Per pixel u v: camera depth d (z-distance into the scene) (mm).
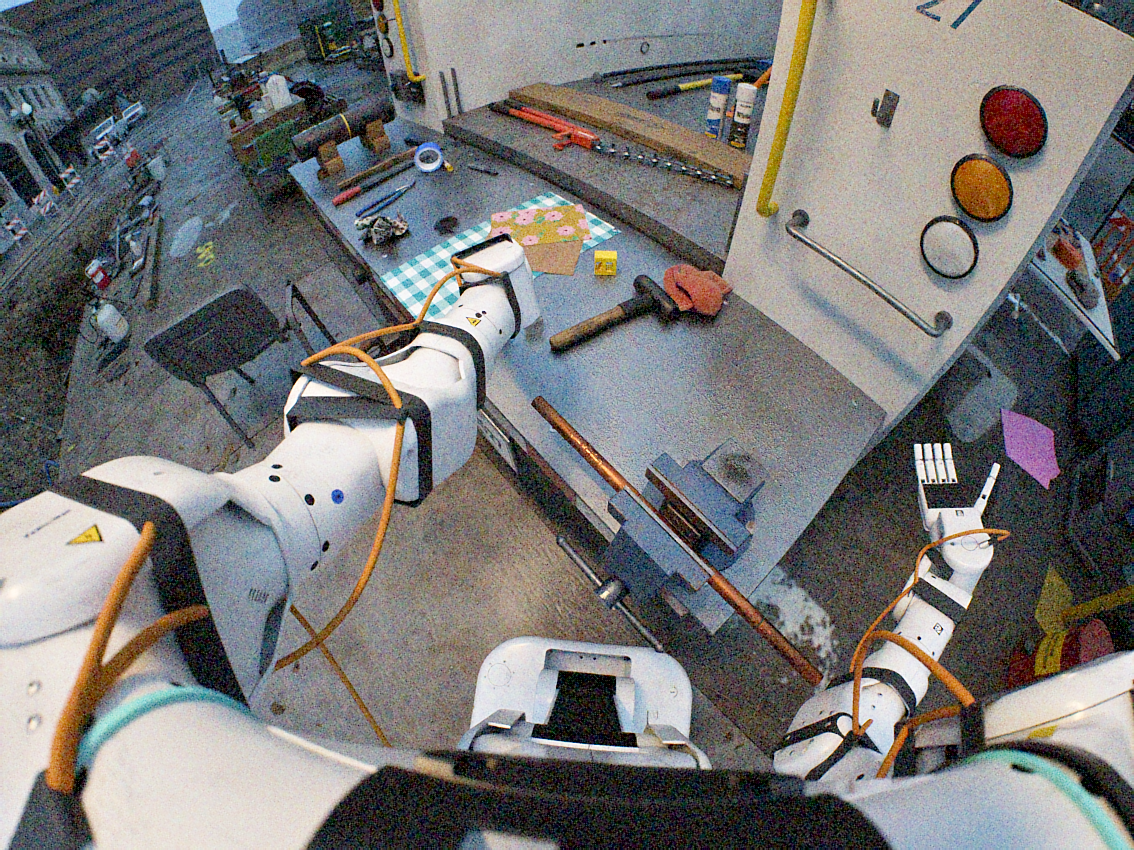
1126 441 1001
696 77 1757
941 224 466
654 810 75
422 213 1173
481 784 84
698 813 72
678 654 1268
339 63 6572
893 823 53
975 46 253
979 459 1543
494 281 500
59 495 107
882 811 59
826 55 442
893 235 562
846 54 416
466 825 62
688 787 90
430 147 1244
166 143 6152
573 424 783
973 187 383
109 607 75
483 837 63
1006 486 1456
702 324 900
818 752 267
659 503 670
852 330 747
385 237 1091
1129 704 51
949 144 385
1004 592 1208
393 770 80
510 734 376
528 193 1197
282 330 1426
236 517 190
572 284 973
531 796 81
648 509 520
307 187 1375
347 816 56
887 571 1341
